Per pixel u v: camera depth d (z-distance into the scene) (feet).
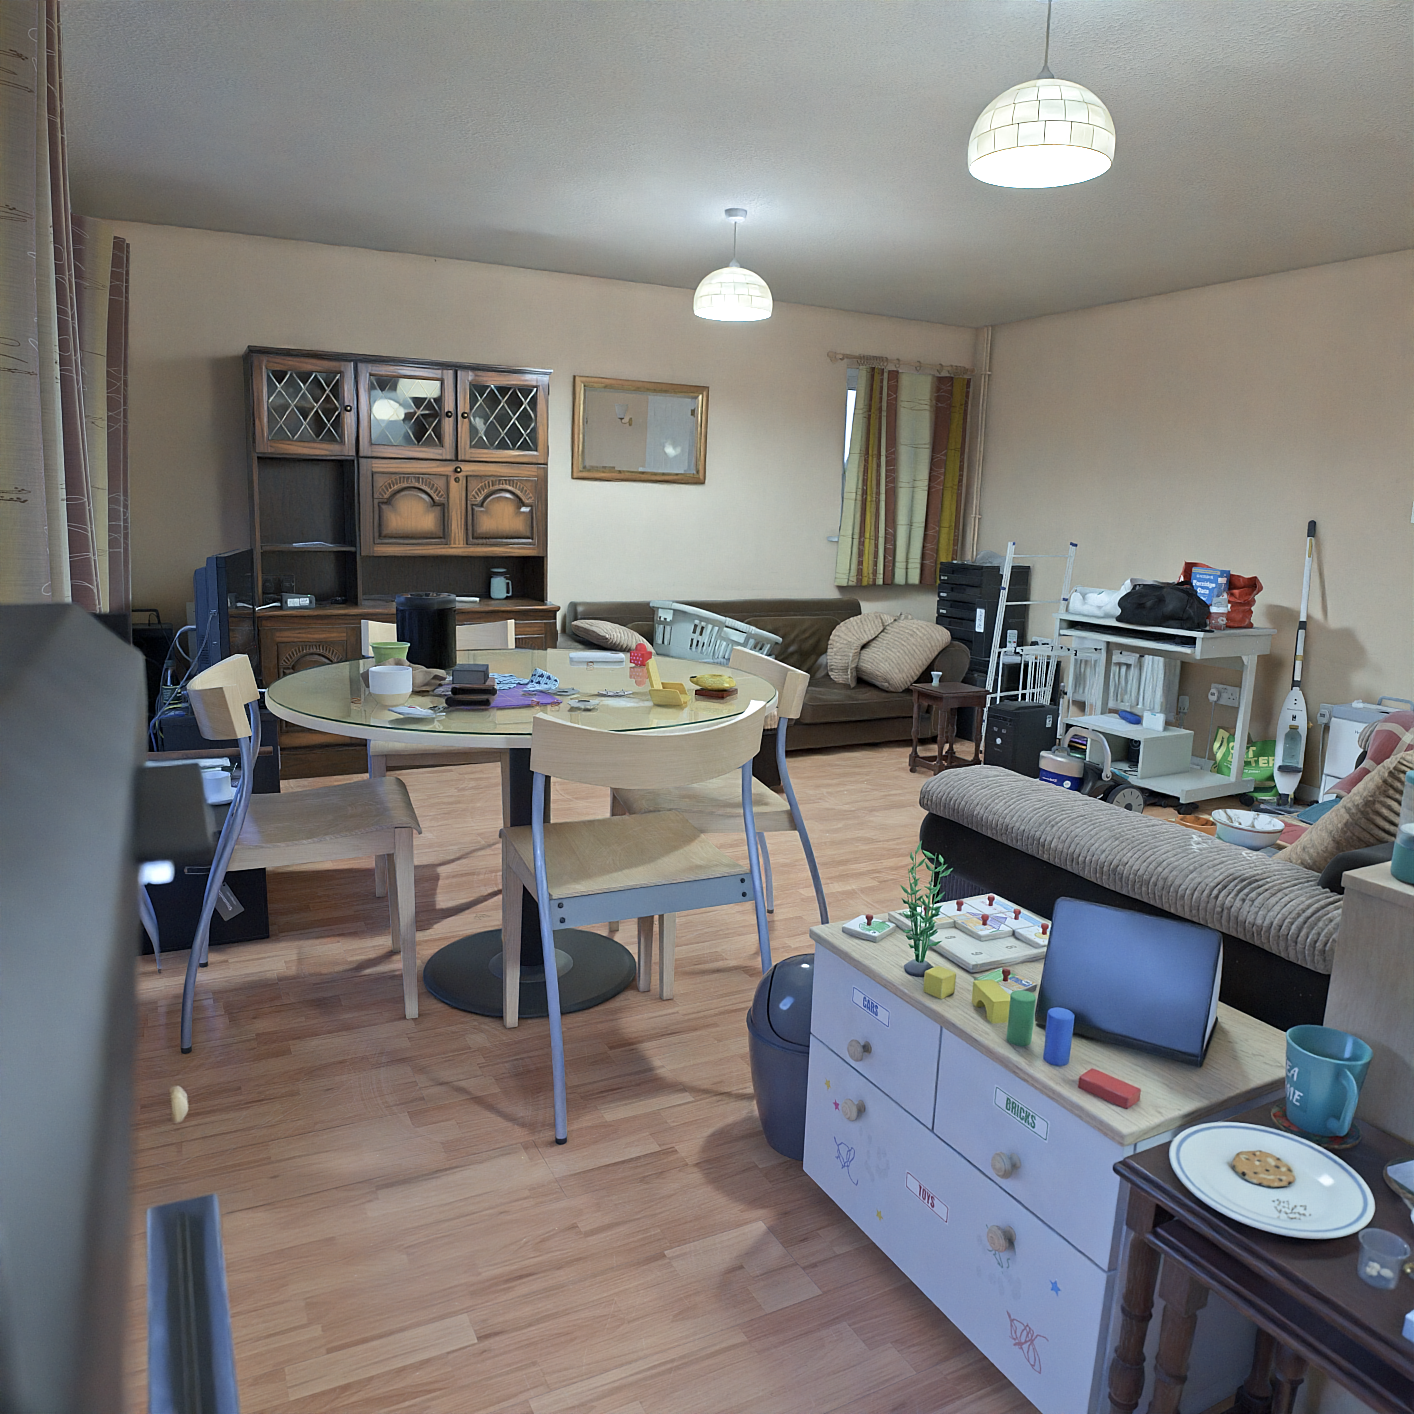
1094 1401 4.186
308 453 14.483
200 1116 6.629
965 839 6.769
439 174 11.798
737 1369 4.792
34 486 5.862
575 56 8.553
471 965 8.863
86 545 6.704
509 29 8.072
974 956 5.430
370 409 14.764
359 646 14.848
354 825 7.719
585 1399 4.597
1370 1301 3.021
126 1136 0.663
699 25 7.930
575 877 6.940
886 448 19.825
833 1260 5.534
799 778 15.628
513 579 17.236
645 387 17.653
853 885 11.207
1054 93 6.772
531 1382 4.679
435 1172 6.170
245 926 9.274
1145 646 14.334
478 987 8.463
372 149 10.971
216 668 8.181
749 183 11.862
